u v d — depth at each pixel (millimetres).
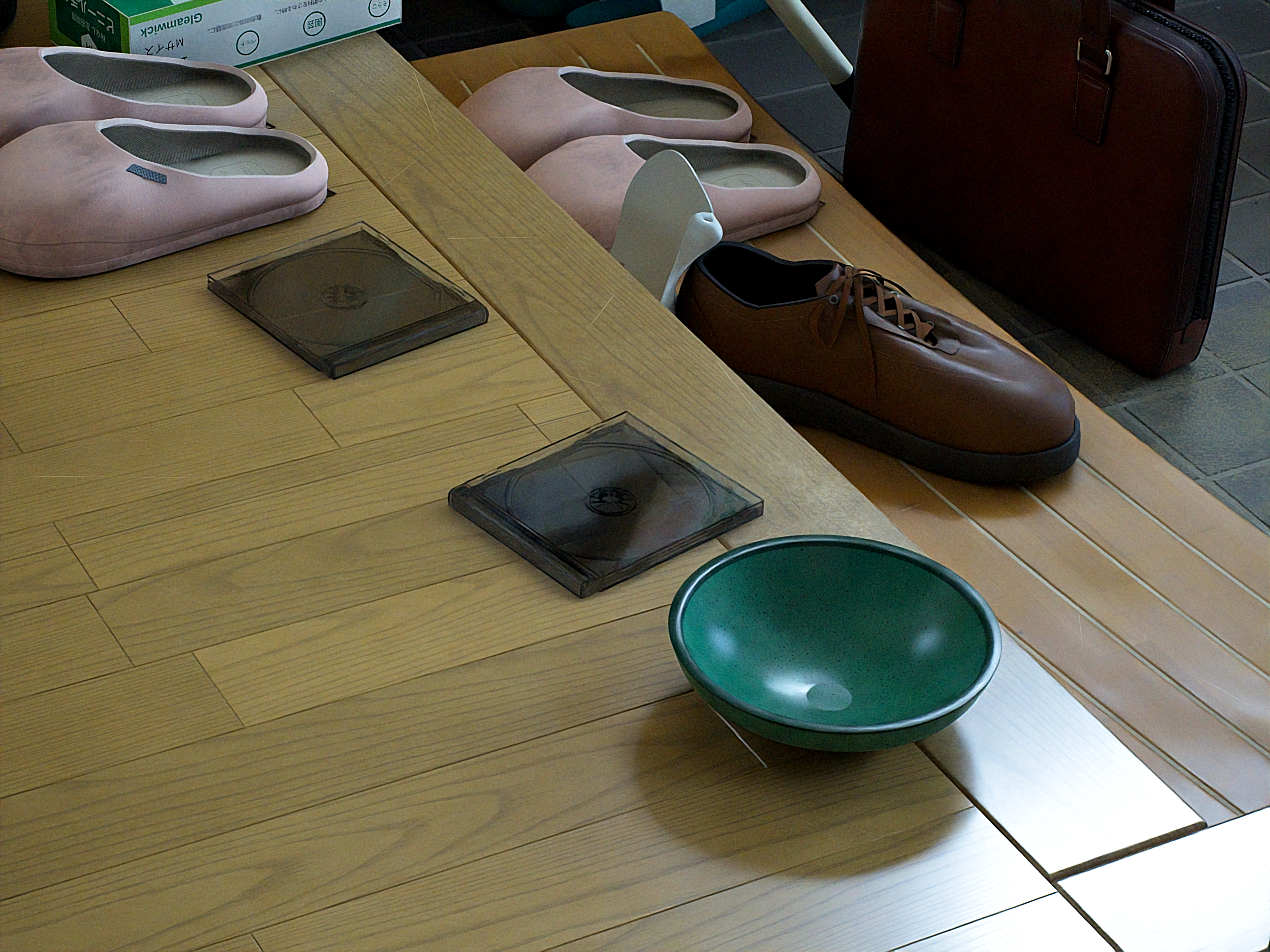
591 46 2742
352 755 1711
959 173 2664
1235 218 2812
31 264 2099
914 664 1770
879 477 2204
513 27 3070
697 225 2231
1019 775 1720
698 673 1698
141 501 1902
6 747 1705
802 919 1616
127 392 2001
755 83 2992
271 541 1873
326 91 2352
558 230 2194
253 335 2063
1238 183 2866
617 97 2615
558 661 1787
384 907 1611
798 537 1807
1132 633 2065
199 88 2315
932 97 2663
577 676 1777
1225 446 2501
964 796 1703
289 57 2396
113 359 2032
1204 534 2162
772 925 1612
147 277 2119
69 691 1747
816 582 1804
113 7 2304
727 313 2229
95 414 1978
